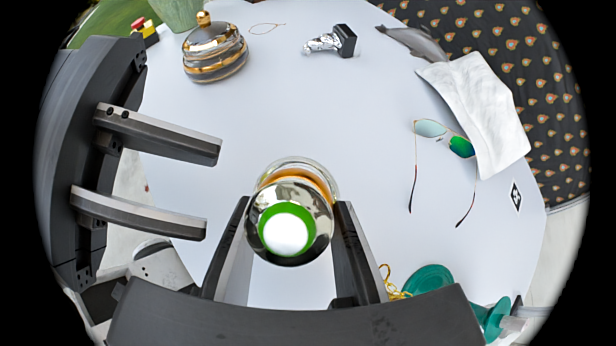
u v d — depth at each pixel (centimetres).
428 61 35.5
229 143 22.8
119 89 5.7
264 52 29.5
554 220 27.7
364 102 27.4
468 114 26.7
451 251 20.7
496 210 23.9
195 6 26.9
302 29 33.4
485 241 21.6
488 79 22.6
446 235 21.5
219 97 25.1
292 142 23.7
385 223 21.4
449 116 29.5
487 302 17.6
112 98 5.3
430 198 23.2
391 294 15.1
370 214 21.6
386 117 26.9
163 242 36.0
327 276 18.7
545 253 31.8
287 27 33.3
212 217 19.5
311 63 29.4
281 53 29.7
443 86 27.0
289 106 25.6
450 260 20.2
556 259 24.4
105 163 5.4
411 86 30.6
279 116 24.9
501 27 19.8
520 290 17.9
